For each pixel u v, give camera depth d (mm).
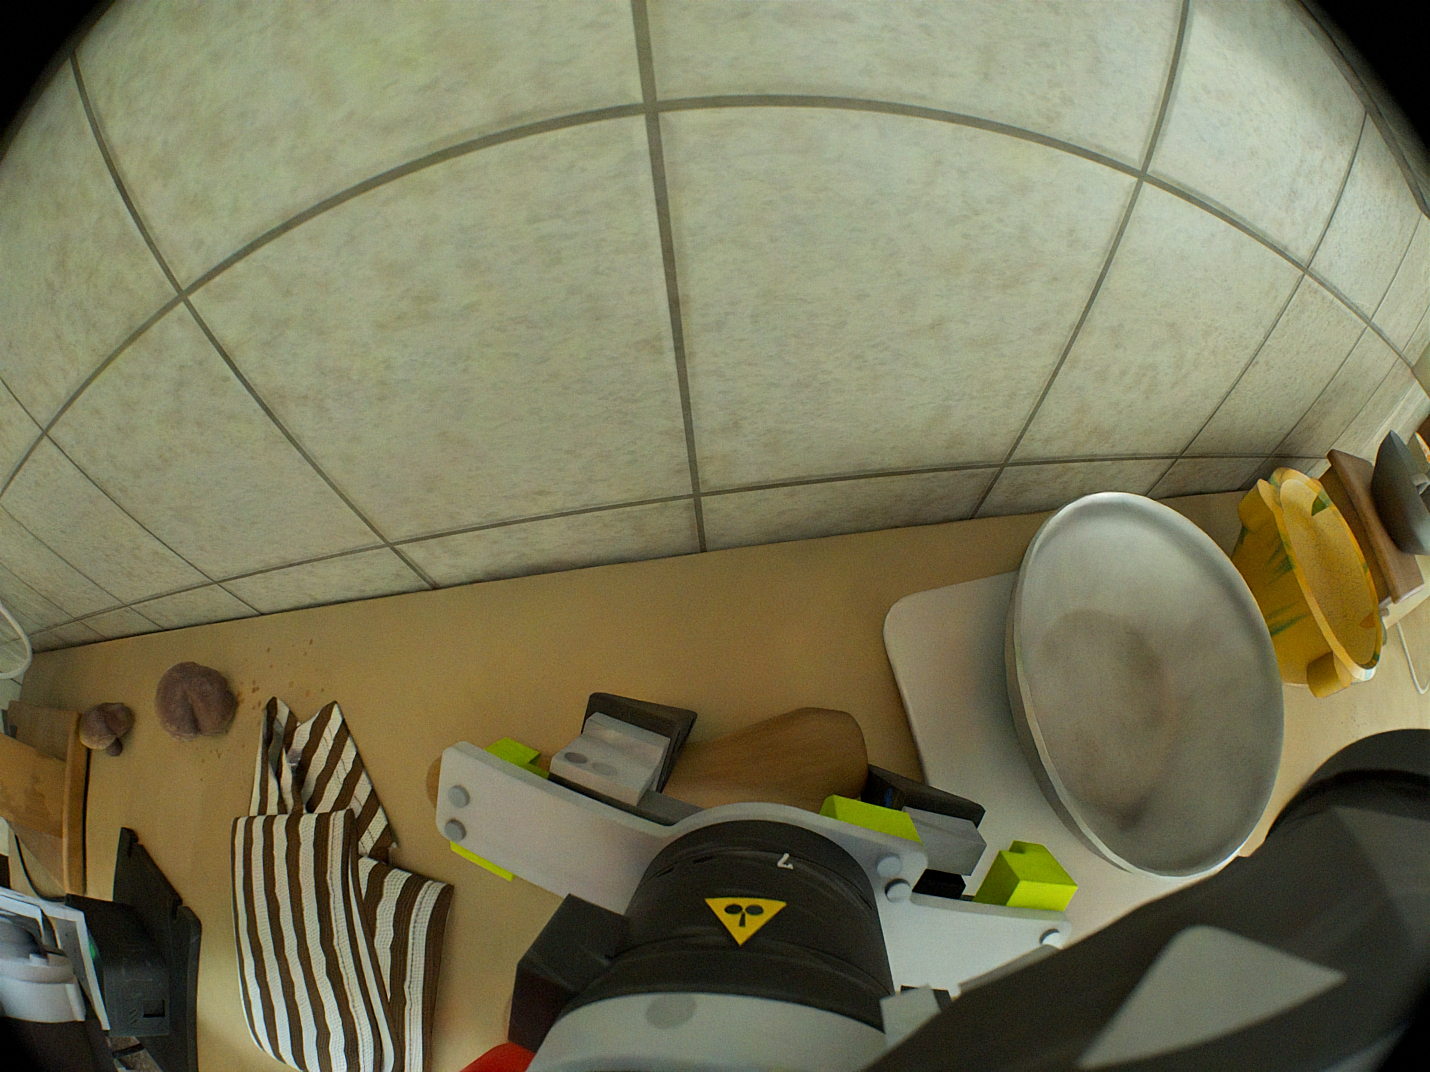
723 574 238
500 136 80
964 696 184
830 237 115
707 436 181
